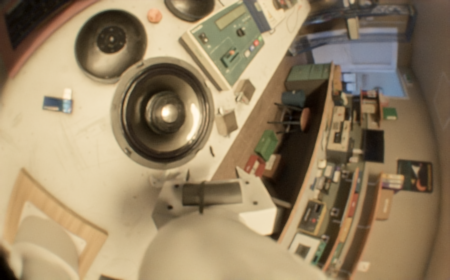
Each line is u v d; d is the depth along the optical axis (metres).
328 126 1.498
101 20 0.128
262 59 0.485
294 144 2.244
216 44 0.281
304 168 1.909
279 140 2.255
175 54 0.266
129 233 0.199
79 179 0.143
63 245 0.065
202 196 0.141
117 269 0.155
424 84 1.212
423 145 1.012
